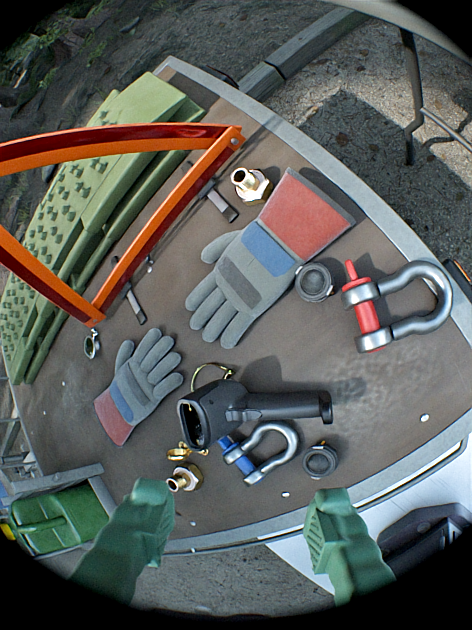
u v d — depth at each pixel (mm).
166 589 1213
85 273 586
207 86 496
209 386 347
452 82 699
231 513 383
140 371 470
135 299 521
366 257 329
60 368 677
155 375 452
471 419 234
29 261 346
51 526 387
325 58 1009
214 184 444
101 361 573
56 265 576
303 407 308
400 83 830
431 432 260
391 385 297
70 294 446
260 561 938
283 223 354
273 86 1109
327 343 345
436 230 778
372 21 868
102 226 522
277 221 360
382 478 280
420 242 293
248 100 439
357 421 312
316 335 353
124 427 483
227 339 392
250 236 376
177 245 485
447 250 755
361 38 906
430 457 253
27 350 653
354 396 319
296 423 353
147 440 487
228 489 392
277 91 1130
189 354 451
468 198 712
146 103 473
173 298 478
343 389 328
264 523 351
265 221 371
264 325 391
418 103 478
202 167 417
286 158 395
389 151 869
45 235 605
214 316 405
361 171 924
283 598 827
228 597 976
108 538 70
